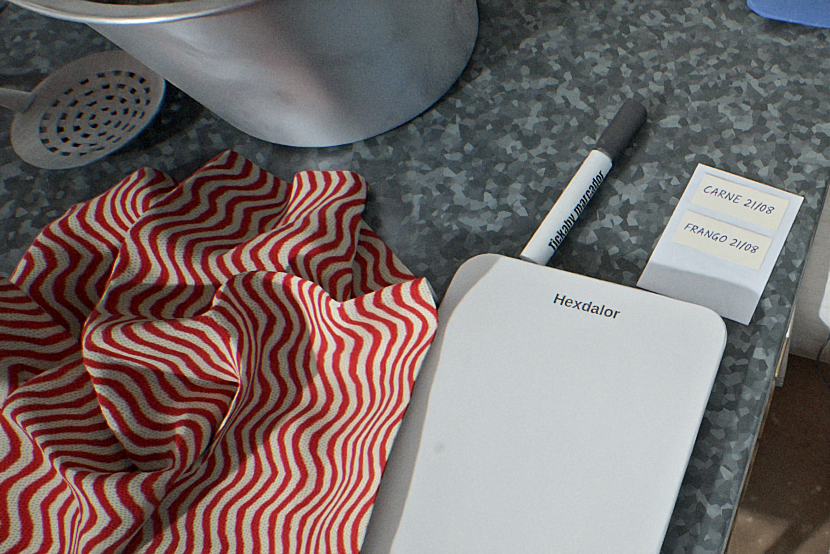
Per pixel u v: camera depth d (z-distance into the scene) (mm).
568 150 430
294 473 354
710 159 428
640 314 371
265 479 356
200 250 364
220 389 361
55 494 338
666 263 400
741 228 408
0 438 327
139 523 328
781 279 398
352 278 397
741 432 366
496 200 417
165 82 431
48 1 304
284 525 346
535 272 379
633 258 403
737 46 460
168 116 439
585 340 365
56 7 302
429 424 349
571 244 406
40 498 337
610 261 402
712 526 349
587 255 404
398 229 410
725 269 399
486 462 342
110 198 389
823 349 1234
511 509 334
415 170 425
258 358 358
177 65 348
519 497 336
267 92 370
